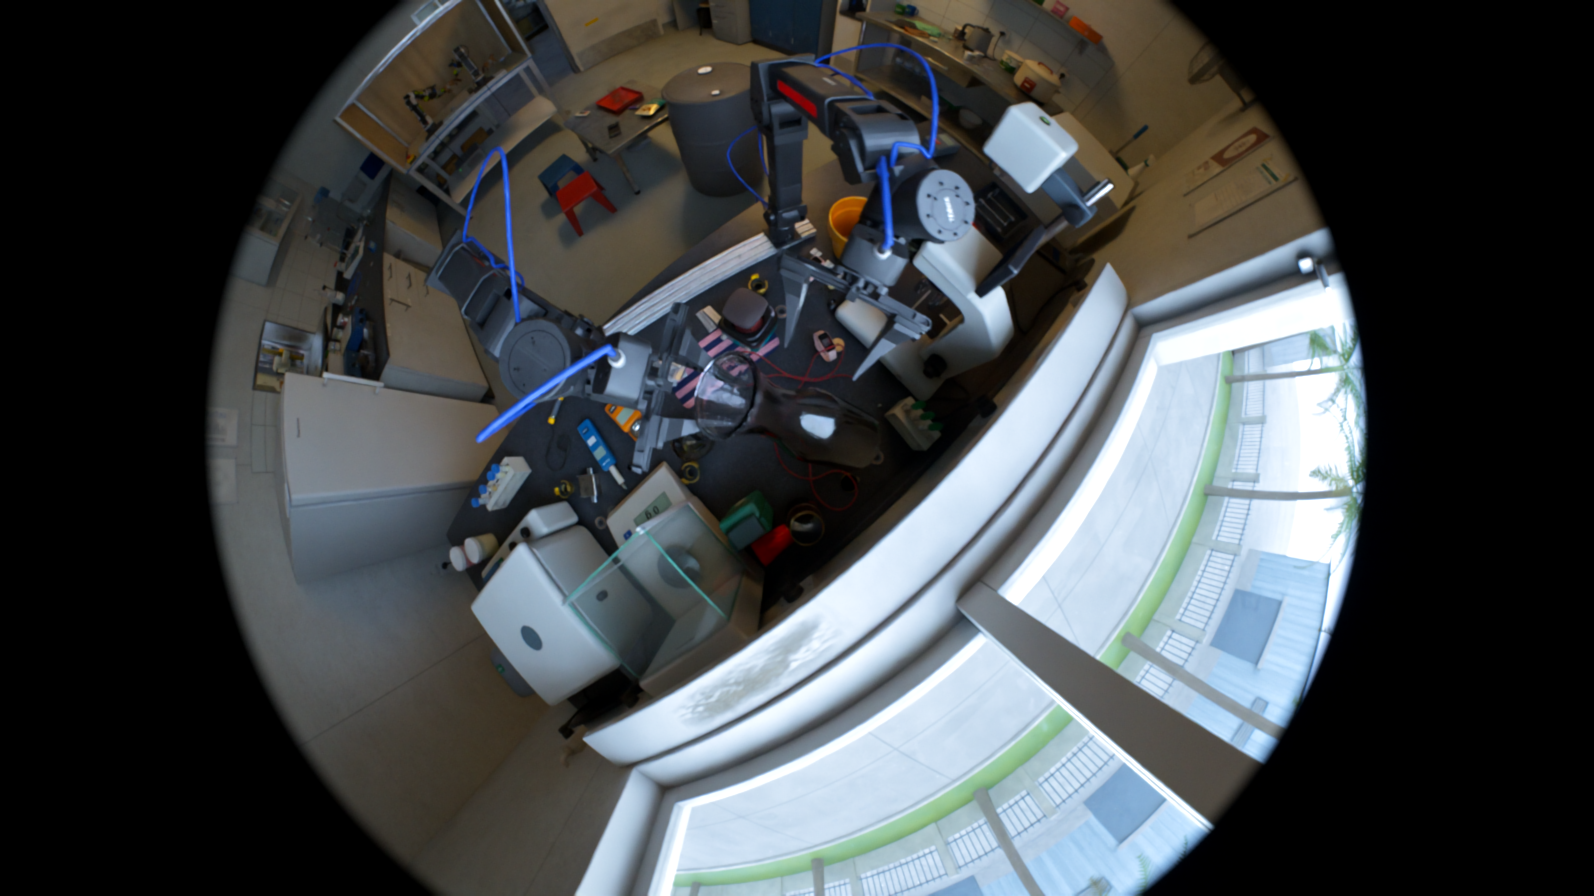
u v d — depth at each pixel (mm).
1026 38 608
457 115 754
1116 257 531
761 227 728
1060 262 727
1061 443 336
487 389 1487
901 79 1463
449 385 1184
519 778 383
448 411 1119
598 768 345
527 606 455
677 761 314
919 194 195
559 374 150
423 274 1176
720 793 272
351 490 418
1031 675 189
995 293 412
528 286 1622
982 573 329
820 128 257
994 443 344
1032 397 347
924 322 318
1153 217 413
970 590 322
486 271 228
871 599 337
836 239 616
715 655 390
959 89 1380
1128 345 343
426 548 973
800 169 463
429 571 940
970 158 750
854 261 221
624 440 707
